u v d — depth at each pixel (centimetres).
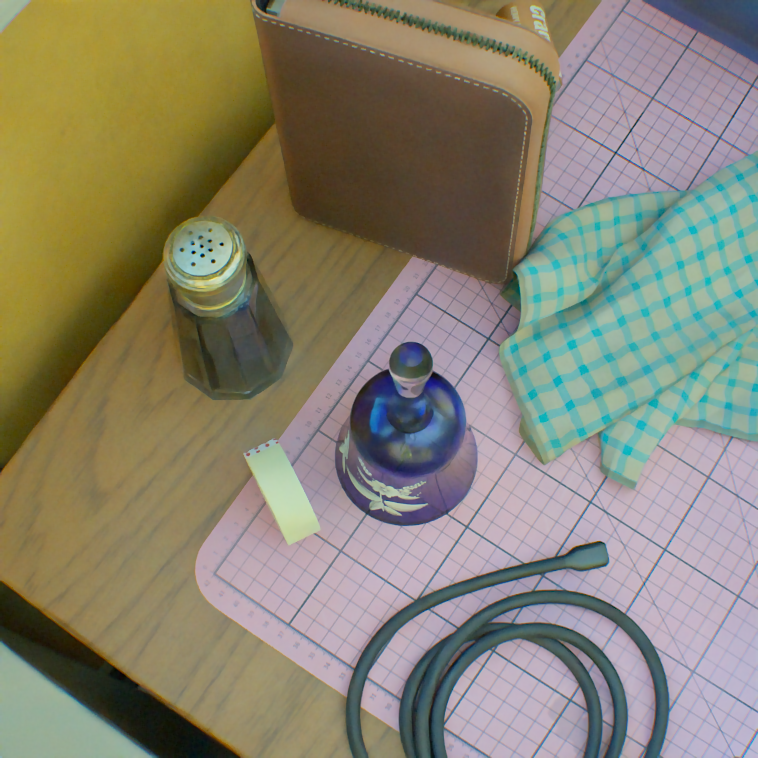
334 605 68.2
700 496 69.9
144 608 68.5
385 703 66.5
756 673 66.6
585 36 79.9
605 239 73.6
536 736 65.7
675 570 68.6
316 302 74.2
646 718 65.9
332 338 73.5
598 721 65.2
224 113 82.4
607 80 78.8
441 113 58.0
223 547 69.3
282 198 76.5
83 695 78.9
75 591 68.8
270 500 64.6
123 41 65.3
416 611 67.3
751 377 71.3
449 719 66.1
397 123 60.5
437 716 65.4
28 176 64.8
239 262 60.6
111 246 78.8
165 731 99.1
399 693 66.6
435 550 69.2
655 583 68.4
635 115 77.9
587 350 70.5
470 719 66.1
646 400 69.4
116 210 76.6
